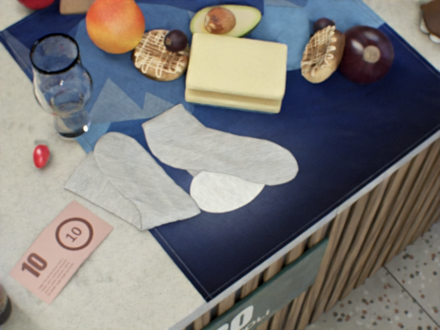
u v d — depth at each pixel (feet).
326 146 3.411
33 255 3.112
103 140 3.386
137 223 3.201
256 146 3.378
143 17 3.548
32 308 3.015
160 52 3.592
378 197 4.268
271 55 3.411
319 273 4.668
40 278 3.070
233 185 3.305
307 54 3.587
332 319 6.257
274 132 3.441
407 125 3.476
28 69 3.584
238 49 3.414
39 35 3.686
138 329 2.986
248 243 3.174
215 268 3.116
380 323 6.245
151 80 3.565
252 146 3.380
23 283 3.063
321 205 3.267
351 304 6.324
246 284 3.793
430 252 6.568
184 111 3.444
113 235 3.182
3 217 3.209
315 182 3.321
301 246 3.940
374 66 3.387
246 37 3.703
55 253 3.112
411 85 3.588
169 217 3.181
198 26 3.606
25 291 3.049
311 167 3.357
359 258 5.159
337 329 6.215
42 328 2.975
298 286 4.434
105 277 3.090
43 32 3.696
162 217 3.177
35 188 3.281
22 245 3.148
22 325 2.978
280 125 3.459
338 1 3.833
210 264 3.124
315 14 3.786
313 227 3.281
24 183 3.291
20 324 2.980
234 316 3.984
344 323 6.241
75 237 3.156
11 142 3.391
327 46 3.440
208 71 3.344
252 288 3.921
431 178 4.828
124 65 3.605
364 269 5.573
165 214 3.182
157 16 3.756
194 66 3.350
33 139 3.401
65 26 3.716
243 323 4.218
